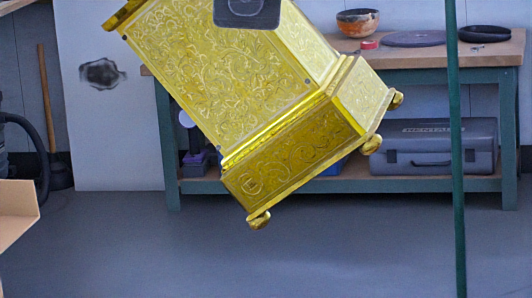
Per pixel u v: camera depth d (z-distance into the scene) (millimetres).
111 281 3618
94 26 4316
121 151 4419
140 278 3624
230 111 630
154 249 3850
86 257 3828
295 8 637
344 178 4050
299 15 636
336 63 636
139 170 4423
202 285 3534
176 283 3565
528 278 3376
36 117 4639
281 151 622
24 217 801
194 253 3789
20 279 3688
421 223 3876
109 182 4462
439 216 3924
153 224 4078
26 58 4584
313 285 3467
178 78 631
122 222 4122
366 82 635
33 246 3962
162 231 4005
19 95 4631
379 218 3954
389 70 3883
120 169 4439
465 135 3973
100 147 4434
